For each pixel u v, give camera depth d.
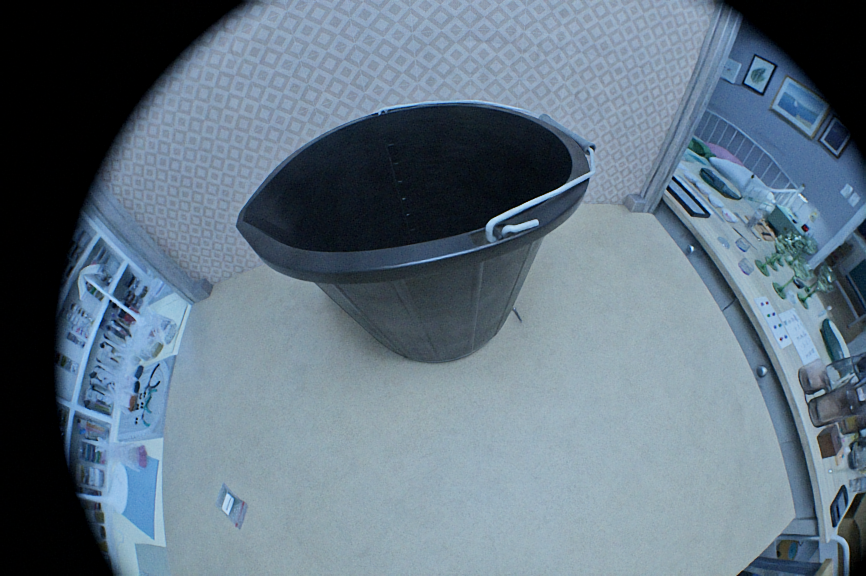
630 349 0.420
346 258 0.141
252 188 0.337
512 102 0.343
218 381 0.375
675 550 0.285
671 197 0.747
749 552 0.264
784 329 0.521
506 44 0.246
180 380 0.370
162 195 0.237
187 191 0.266
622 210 0.586
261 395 0.370
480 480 0.335
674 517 0.306
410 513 0.314
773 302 0.572
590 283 0.475
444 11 0.186
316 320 0.431
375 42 0.207
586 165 0.195
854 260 1.814
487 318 0.294
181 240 0.335
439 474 0.337
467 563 0.289
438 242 0.145
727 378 0.400
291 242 0.220
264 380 0.381
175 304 0.544
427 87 0.294
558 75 0.300
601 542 0.298
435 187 0.375
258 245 0.150
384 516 0.310
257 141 0.270
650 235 0.551
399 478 0.332
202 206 0.308
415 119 0.280
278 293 0.458
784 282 0.623
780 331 0.517
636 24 0.197
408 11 0.176
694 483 0.326
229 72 0.150
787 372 0.470
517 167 0.300
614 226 0.554
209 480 0.300
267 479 0.315
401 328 0.258
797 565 0.335
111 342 0.414
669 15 0.165
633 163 0.484
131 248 0.244
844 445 0.368
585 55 0.264
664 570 0.273
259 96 0.208
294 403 0.368
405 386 0.386
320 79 0.230
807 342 0.516
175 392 0.358
